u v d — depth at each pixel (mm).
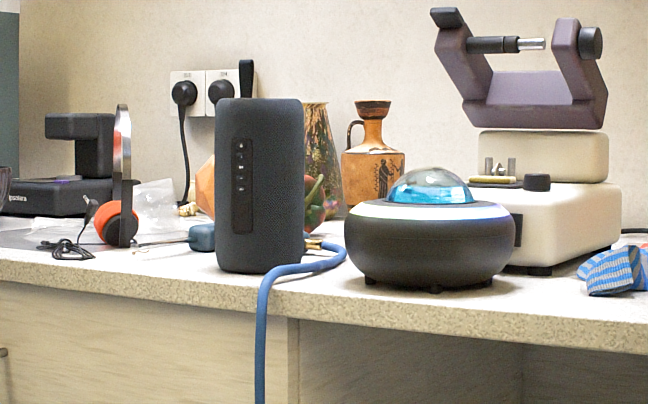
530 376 1415
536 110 1110
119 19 1796
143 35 1770
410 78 1524
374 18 1547
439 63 1499
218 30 1691
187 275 966
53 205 1482
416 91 1520
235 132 962
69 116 1566
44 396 1078
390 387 1085
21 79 1926
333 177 1508
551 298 845
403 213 859
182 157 1742
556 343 779
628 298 842
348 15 1569
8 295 1096
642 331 745
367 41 1556
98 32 1822
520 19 1433
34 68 1907
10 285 1094
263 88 1653
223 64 1689
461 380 1242
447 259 849
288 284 918
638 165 1362
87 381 1045
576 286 908
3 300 1101
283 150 966
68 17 1857
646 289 876
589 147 1113
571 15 1396
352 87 1573
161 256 1100
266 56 1647
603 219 1086
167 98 1751
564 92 1099
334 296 875
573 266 1037
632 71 1358
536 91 1116
